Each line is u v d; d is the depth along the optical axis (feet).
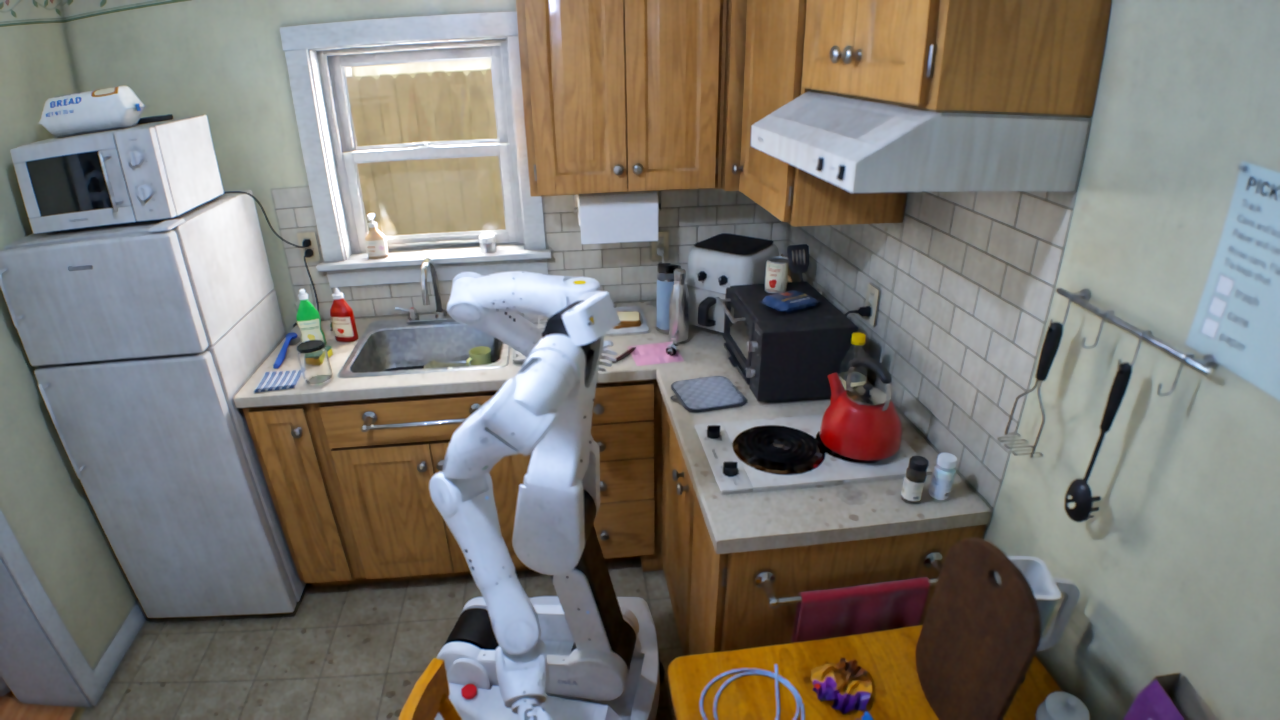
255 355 7.133
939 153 3.452
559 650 5.767
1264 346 2.538
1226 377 2.755
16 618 5.687
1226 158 2.635
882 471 5.092
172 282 5.672
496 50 7.581
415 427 6.941
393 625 7.584
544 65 6.386
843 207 5.582
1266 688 2.473
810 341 5.889
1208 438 2.873
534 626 4.050
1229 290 2.702
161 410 6.211
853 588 4.519
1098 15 3.187
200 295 6.014
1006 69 3.280
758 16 5.859
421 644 7.332
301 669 6.979
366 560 7.661
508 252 8.168
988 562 3.214
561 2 6.148
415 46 7.313
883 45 3.712
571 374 3.779
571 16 6.216
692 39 6.445
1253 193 2.516
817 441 5.491
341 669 6.997
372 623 7.608
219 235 6.429
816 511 4.734
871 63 3.869
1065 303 3.827
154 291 5.685
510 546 7.814
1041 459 4.137
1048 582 3.689
